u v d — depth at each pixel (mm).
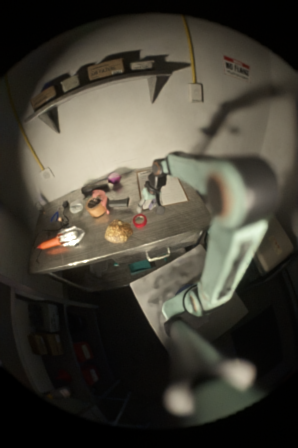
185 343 103
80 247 570
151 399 462
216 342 807
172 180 737
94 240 583
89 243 577
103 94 437
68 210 723
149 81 409
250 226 108
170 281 603
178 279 604
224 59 281
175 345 117
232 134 758
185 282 591
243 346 695
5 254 574
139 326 1008
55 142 542
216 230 150
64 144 574
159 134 697
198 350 72
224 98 530
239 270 155
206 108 592
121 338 943
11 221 713
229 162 89
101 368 658
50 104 279
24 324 466
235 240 114
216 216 121
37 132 445
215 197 109
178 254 1172
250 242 115
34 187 684
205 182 122
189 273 612
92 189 753
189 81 445
